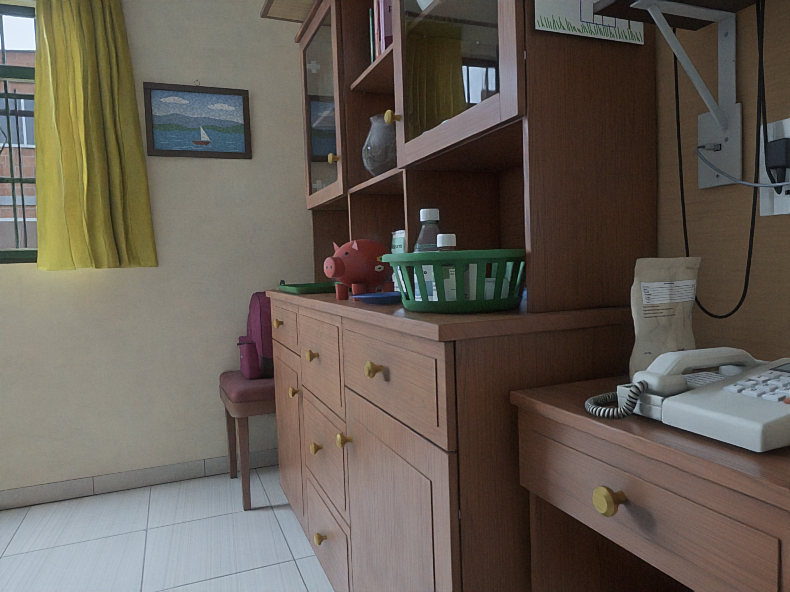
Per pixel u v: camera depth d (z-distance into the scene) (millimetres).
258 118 2607
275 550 1881
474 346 797
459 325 773
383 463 1038
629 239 933
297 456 1805
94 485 2408
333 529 1417
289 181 2673
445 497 805
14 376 2289
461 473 797
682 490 539
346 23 1680
